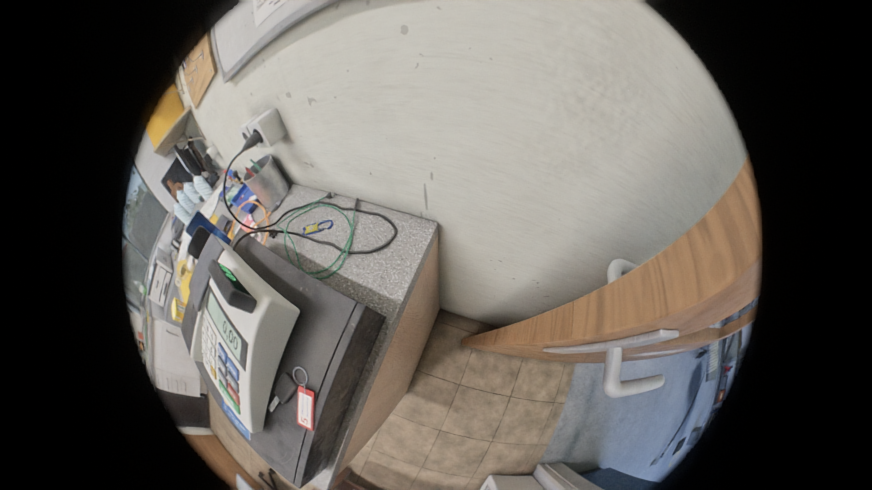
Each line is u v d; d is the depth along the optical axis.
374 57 0.133
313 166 0.346
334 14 0.075
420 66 0.139
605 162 0.151
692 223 0.114
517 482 0.492
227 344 0.111
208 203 0.413
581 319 0.137
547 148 0.174
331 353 0.173
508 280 0.491
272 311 0.143
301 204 0.399
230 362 0.102
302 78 0.158
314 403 0.140
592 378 0.896
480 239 0.376
